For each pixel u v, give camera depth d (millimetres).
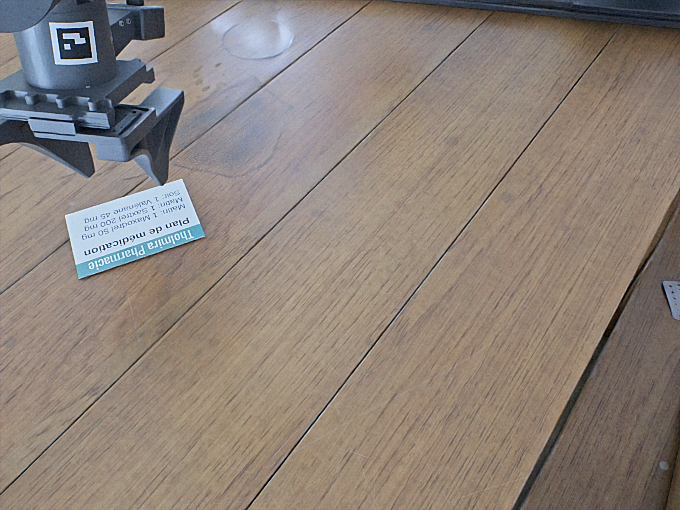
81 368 427
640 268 1118
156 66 647
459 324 442
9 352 436
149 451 389
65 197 530
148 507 368
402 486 372
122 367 427
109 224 506
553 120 580
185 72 640
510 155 551
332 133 575
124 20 422
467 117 585
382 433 393
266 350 433
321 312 451
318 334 440
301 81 626
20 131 394
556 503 638
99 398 413
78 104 360
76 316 454
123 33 423
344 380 417
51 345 439
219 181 538
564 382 412
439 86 616
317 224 505
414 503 366
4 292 469
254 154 559
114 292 467
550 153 552
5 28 282
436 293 460
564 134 567
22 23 282
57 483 378
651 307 785
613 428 687
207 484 375
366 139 569
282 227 504
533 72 627
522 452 384
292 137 573
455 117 585
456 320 445
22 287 471
